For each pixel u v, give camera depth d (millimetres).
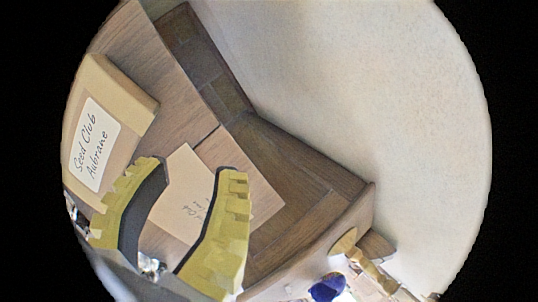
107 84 72
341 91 268
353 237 346
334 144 425
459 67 70
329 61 239
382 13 109
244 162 215
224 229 61
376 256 418
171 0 364
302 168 494
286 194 460
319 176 441
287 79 392
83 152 73
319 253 320
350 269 682
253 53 428
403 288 645
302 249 316
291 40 270
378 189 367
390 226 419
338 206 362
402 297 191
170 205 181
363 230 452
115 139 92
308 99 381
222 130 182
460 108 94
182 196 186
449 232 178
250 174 227
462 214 136
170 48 608
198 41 666
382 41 138
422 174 206
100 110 75
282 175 513
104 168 91
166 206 178
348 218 316
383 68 165
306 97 382
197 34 646
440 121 131
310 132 503
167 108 141
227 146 194
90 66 54
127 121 94
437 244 227
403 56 129
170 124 149
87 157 77
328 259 391
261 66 452
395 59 141
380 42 142
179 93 142
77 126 62
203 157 183
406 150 216
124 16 69
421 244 296
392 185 304
